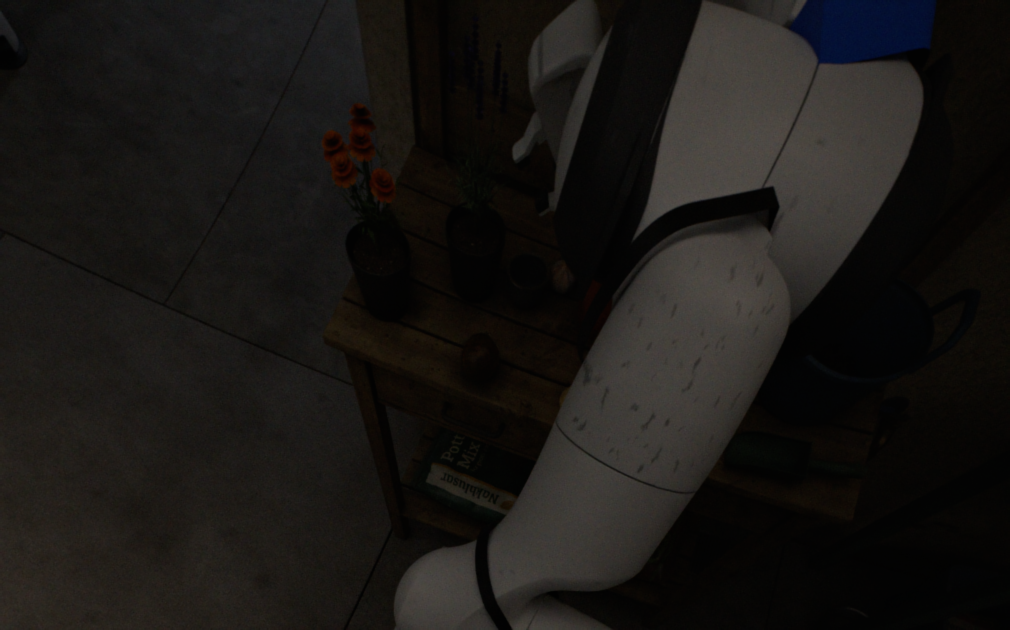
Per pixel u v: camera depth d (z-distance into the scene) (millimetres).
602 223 295
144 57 2229
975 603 1232
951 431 1359
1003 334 1151
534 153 1039
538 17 953
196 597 1665
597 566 335
